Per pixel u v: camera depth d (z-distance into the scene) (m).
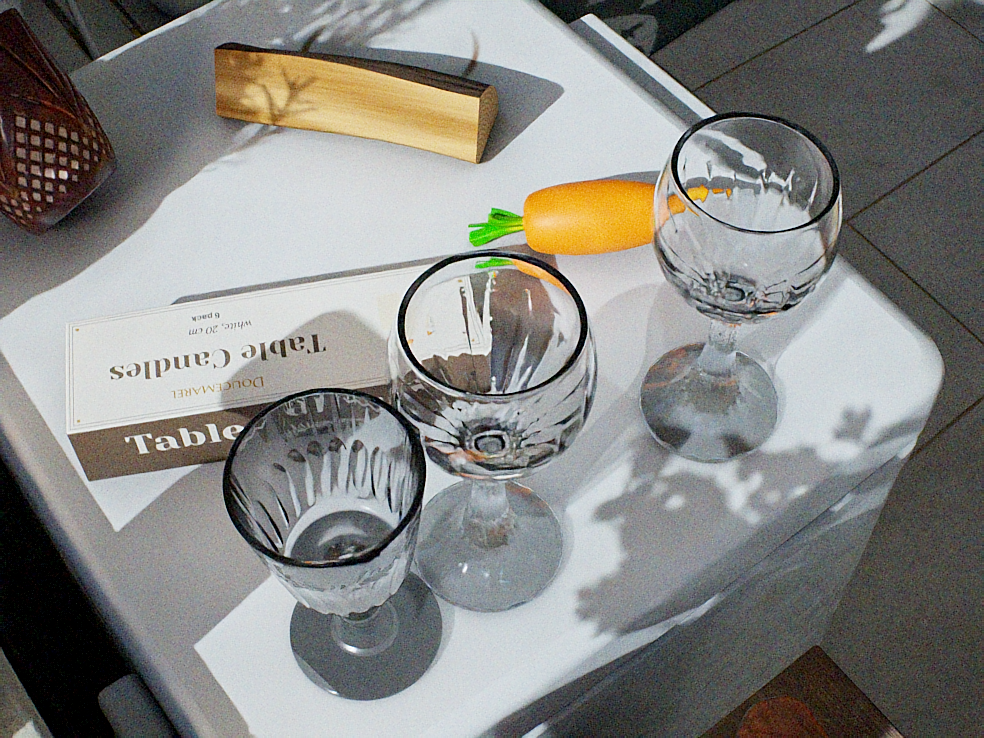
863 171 2.006
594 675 0.684
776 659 0.950
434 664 0.648
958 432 1.740
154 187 0.826
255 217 0.810
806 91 2.105
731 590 0.741
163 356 0.696
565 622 0.660
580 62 0.884
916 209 1.962
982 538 1.649
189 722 0.632
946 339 1.826
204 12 0.921
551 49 0.892
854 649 1.570
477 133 0.808
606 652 0.670
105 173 0.772
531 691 0.645
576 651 0.653
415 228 0.803
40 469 0.712
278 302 0.715
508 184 0.822
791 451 0.713
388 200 0.816
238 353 0.696
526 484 0.704
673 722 0.879
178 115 0.862
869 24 2.201
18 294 0.780
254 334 0.703
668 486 0.702
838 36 2.182
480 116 0.806
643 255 0.790
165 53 0.897
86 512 0.696
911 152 2.030
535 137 0.845
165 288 0.781
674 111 0.882
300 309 0.712
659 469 0.708
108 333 0.705
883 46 2.169
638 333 0.758
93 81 0.884
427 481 0.706
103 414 0.676
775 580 0.794
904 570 1.627
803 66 2.139
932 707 1.523
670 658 0.762
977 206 1.967
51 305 0.775
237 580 0.674
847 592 1.613
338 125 0.834
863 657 1.563
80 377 0.689
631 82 0.875
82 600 0.994
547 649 0.652
